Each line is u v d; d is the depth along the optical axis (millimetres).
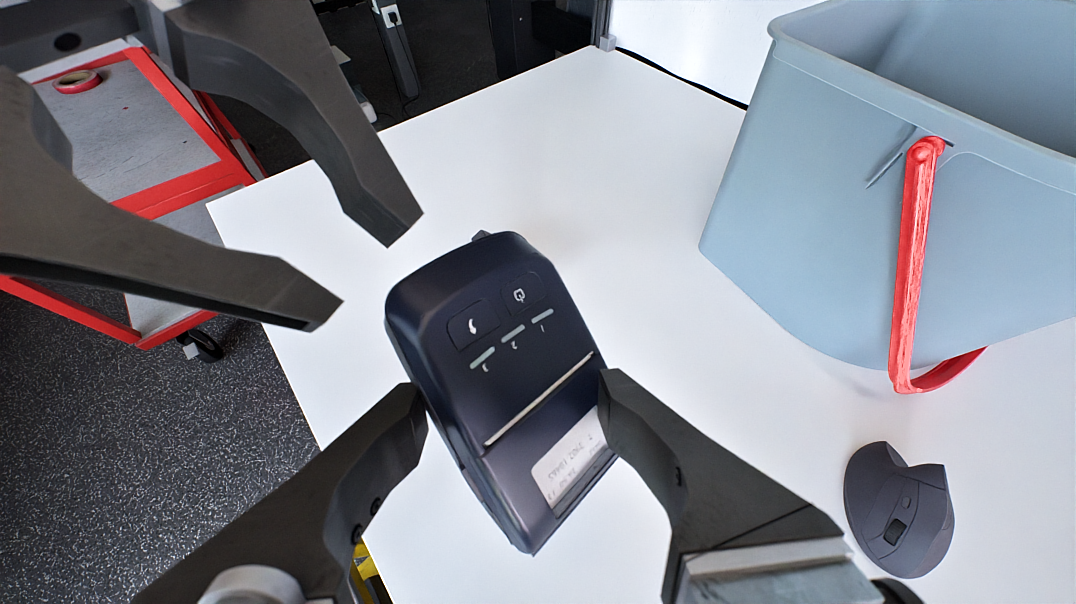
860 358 394
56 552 922
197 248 86
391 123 1989
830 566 80
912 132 250
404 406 130
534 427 138
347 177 120
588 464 164
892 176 272
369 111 1921
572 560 313
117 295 1362
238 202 566
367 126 119
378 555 315
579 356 153
